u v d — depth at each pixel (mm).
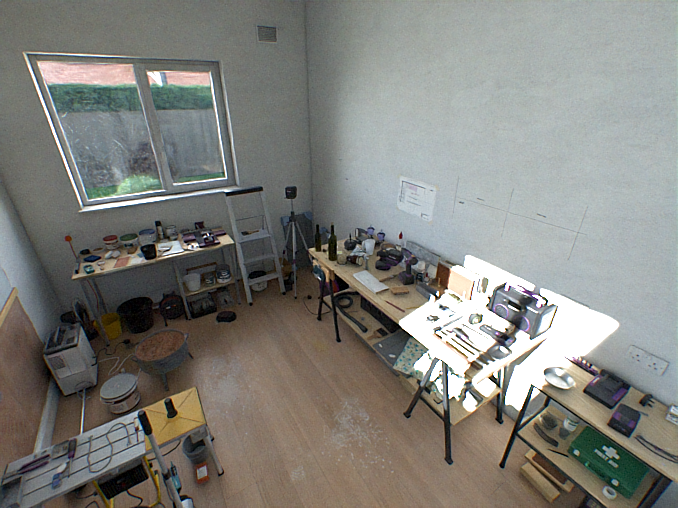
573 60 1538
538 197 1825
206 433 1808
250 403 2469
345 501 1869
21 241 2696
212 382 2652
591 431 1772
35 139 2658
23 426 1964
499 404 2268
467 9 1912
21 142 2621
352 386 2605
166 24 2819
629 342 1619
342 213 3708
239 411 2407
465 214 2273
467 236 2303
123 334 3197
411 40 2309
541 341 2017
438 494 1897
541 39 1629
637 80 1368
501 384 2230
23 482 1499
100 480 1717
